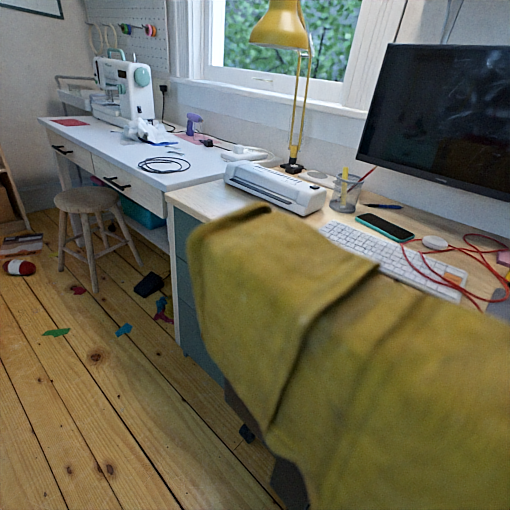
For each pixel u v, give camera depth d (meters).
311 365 0.296
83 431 0.983
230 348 0.391
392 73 0.769
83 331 1.325
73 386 1.108
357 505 0.291
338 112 1.034
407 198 1.025
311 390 0.312
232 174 0.951
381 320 0.272
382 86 0.795
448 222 0.906
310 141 1.198
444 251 0.735
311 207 0.820
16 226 1.926
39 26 1.826
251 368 0.372
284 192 0.847
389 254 0.660
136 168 0.980
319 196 0.829
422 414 0.205
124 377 1.160
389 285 0.313
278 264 0.319
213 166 1.083
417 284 0.587
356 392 0.250
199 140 1.350
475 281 0.638
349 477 0.293
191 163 1.087
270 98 1.196
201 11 1.391
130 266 1.762
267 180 0.880
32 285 1.539
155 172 0.954
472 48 0.657
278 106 1.220
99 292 1.547
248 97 1.305
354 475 0.286
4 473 0.876
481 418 0.192
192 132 1.444
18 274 1.570
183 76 1.531
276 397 0.349
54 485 0.861
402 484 0.238
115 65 1.346
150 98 1.406
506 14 0.737
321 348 0.275
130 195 1.093
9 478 0.867
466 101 0.692
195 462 0.940
